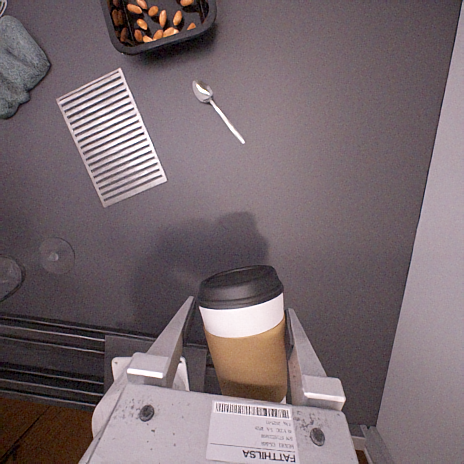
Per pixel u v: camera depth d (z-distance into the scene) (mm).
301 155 406
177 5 388
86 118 416
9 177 441
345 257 423
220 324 162
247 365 160
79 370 483
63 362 483
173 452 94
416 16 370
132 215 436
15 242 457
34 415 993
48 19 403
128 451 93
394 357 429
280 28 384
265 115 402
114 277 453
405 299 419
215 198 424
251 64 393
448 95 372
